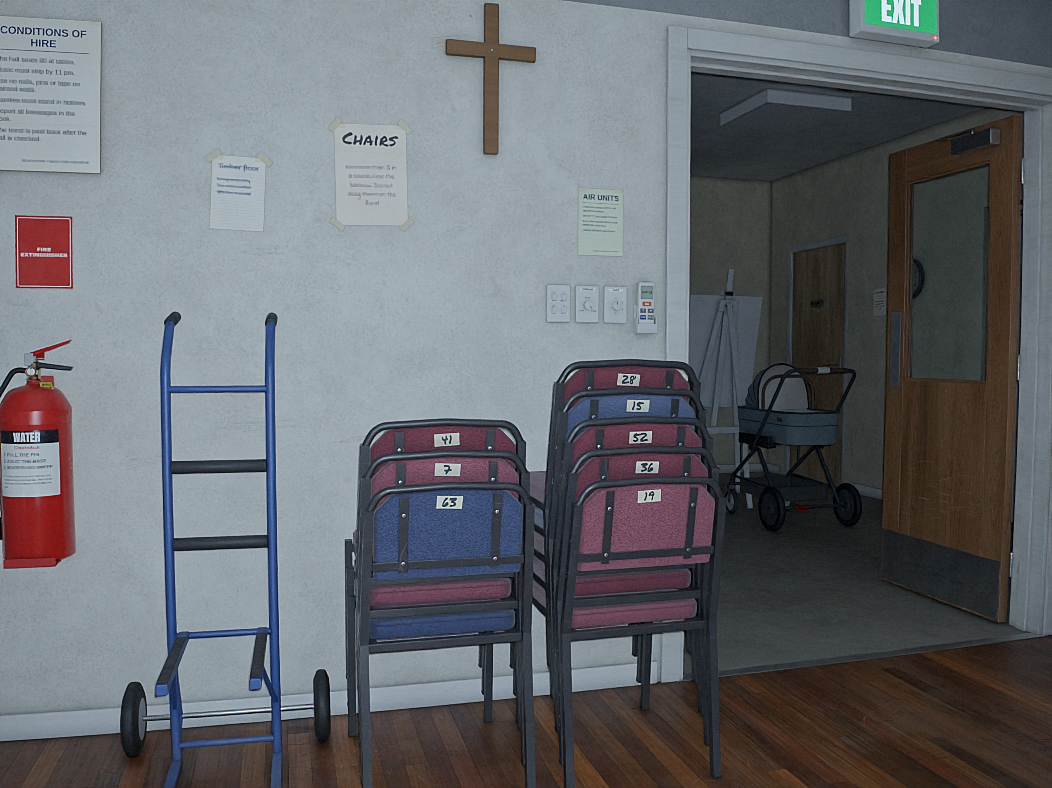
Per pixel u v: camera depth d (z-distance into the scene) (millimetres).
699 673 2316
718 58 2863
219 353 2502
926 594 3907
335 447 2603
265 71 2493
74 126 2355
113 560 2453
